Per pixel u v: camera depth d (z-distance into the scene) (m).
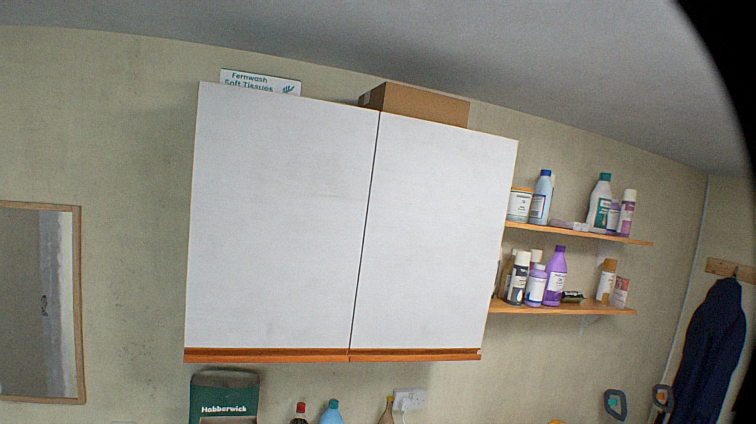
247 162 0.962
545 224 1.408
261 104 0.942
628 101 1.114
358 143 1.025
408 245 1.125
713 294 1.765
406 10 0.810
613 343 1.917
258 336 1.062
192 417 1.236
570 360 1.847
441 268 1.169
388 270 1.124
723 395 1.657
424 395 1.602
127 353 1.286
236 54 1.187
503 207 1.184
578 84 1.070
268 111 0.950
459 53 1.009
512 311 1.401
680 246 1.932
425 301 1.178
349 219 1.062
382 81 1.325
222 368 1.385
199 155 0.929
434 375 1.636
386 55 1.103
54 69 1.056
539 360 1.785
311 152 0.998
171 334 1.313
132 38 1.098
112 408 1.309
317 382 1.497
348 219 1.061
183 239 1.261
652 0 0.551
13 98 1.040
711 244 1.887
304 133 0.983
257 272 1.025
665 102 1.034
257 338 1.062
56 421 1.264
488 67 1.076
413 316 1.178
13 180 1.087
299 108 0.968
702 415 1.756
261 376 1.431
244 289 1.025
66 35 1.045
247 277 1.021
